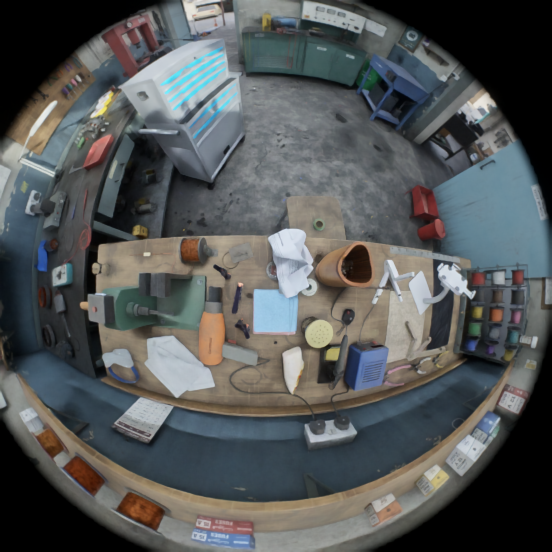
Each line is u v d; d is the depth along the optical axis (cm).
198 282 55.1
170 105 54.1
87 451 8.8
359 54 69.9
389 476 9.4
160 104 50.5
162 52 35.9
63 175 52.8
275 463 30.6
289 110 143.5
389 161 141.9
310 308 56.7
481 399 18.9
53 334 48.5
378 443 30.3
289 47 86.8
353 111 143.9
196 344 56.5
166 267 57.2
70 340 50.5
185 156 100.4
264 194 140.7
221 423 47.4
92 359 53.2
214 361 49.2
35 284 49.2
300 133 142.4
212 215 140.3
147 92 40.6
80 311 50.8
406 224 140.0
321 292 56.9
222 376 56.2
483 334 44.0
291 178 141.0
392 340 55.9
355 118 143.5
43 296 48.7
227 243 57.3
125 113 52.3
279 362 56.3
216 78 62.2
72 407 27.7
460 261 57.0
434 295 56.6
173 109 57.3
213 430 43.3
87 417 28.1
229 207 140.5
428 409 34.9
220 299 56.9
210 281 57.0
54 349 50.3
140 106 50.6
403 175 141.5
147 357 56.4
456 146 145.1
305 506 8.7
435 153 143.2
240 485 22.5
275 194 140.7
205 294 55.9
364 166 141.5
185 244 48.9
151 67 32.4
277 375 56.2
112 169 59.4
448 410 27.9
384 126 143.5
